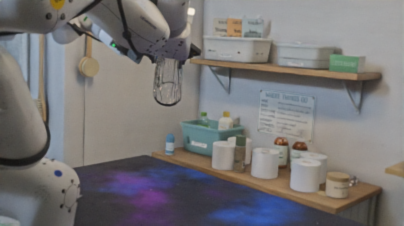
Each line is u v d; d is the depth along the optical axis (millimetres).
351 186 1858
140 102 2239
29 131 619
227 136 2192
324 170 1875
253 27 2125
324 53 1876
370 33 1868
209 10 2436
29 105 615
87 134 2049
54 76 1981
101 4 749
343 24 1943
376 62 1859
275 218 1385
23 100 602
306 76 2076
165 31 856
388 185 1859
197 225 1304
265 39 2088
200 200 1505
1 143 604
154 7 873
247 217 1382
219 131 2145
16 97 589
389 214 1864
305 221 1374
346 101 1956
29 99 616
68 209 699
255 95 2272
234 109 2366
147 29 809
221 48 2162
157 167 1856
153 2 880
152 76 2271
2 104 577
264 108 2237
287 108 2150
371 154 1898
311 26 2043
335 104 1990
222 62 2130
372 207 1857
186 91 2450
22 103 601
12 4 512
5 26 544
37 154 637
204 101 2502
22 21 522
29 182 673
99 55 2040
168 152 2203
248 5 2265
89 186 1587
